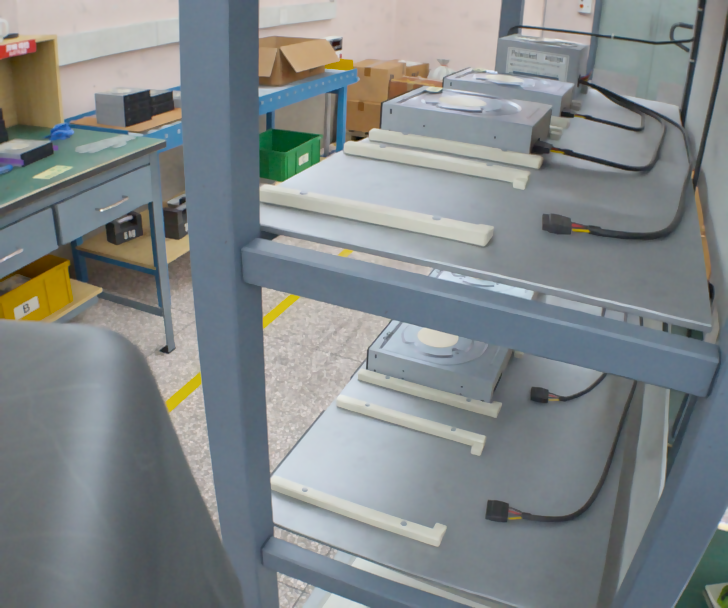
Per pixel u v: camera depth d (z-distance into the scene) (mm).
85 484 89
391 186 584
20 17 2188
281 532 1694
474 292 425
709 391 378
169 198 3240
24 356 114
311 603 920
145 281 2901
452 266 446
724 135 613
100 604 74
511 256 464
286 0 3926
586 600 574
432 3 5430
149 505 97
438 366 841
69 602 72
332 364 2408
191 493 127
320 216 511
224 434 552
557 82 955
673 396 976
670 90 7809
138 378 119
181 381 2259
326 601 922
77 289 2427
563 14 7793
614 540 748
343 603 919
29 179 1682
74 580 75
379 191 570
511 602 573
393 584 595
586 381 898
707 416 375
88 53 2528
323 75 3541
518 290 1042
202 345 515
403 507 678
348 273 443
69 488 87
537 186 612
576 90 1070
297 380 2308
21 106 2220
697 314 403
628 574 486
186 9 391
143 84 2968
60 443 95
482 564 613
